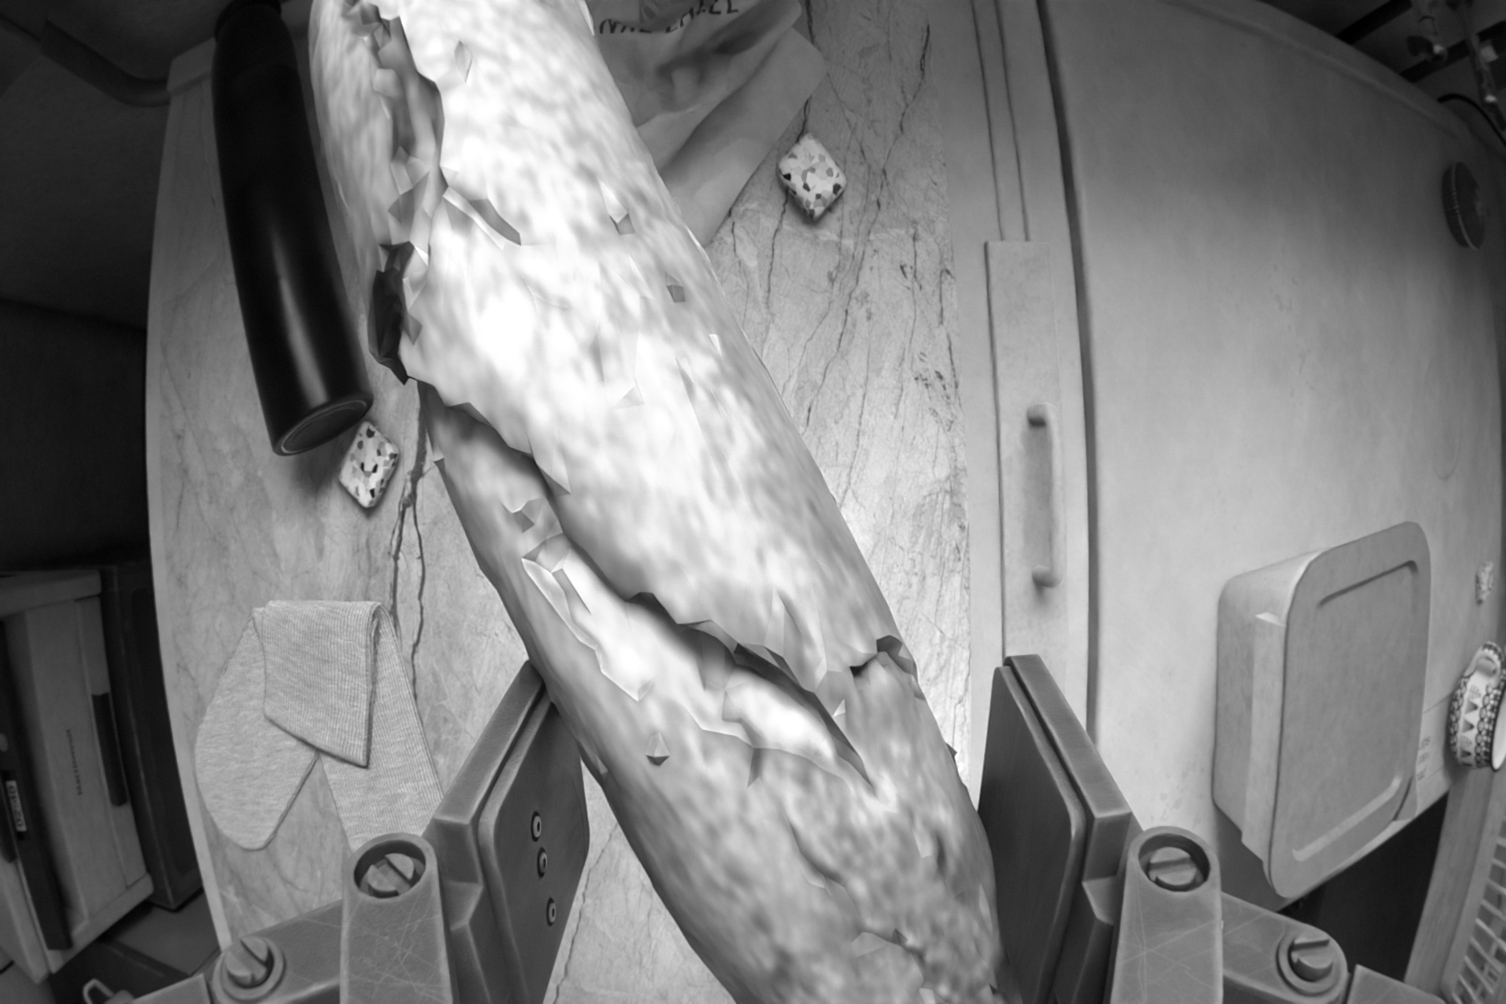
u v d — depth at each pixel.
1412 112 0.441
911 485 0.416
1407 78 0.470
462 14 0.081
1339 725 0.340
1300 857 0.336
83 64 0.332
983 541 0.421
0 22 0.165
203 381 0.390
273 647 0.382
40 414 0.845
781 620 0.084
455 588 0.404
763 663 0.085
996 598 0.422
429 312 0.081
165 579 0.392
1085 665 0.427
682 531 0.082
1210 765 0.436
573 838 0.108
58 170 0.494
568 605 0.084
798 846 0.087
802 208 0.401
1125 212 0.422
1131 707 0.430
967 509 0.419
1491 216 0.542
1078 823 0.074
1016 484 0.414
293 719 0.386
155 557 0.391
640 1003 0.415
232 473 0.393
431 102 0.080
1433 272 0.445
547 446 0.081
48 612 0.585
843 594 0.091
